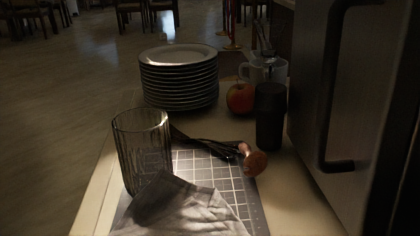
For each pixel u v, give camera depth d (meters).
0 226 1.596
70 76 3.628
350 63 0.288
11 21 6.152
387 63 0.235
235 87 0.588
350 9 0.280
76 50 4.670
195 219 0.360
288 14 2.382
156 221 0.361
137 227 0.352
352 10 0.277
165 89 0.581
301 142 0.432
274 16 2.742
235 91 0.575
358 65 0.275
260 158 0.417
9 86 3.409
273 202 0.389
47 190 1.834
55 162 2.086
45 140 2.348
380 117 0.249
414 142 0.260
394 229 0.302
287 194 0.401
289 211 0.374
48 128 2.515
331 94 0.259
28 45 5.068
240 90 0.574
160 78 0.590
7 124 2.605
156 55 0.644
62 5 6.175
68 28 6.221
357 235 0.302
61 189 1.837
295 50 0.426
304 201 0.388
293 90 0.447
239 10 5.991
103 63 4.034
